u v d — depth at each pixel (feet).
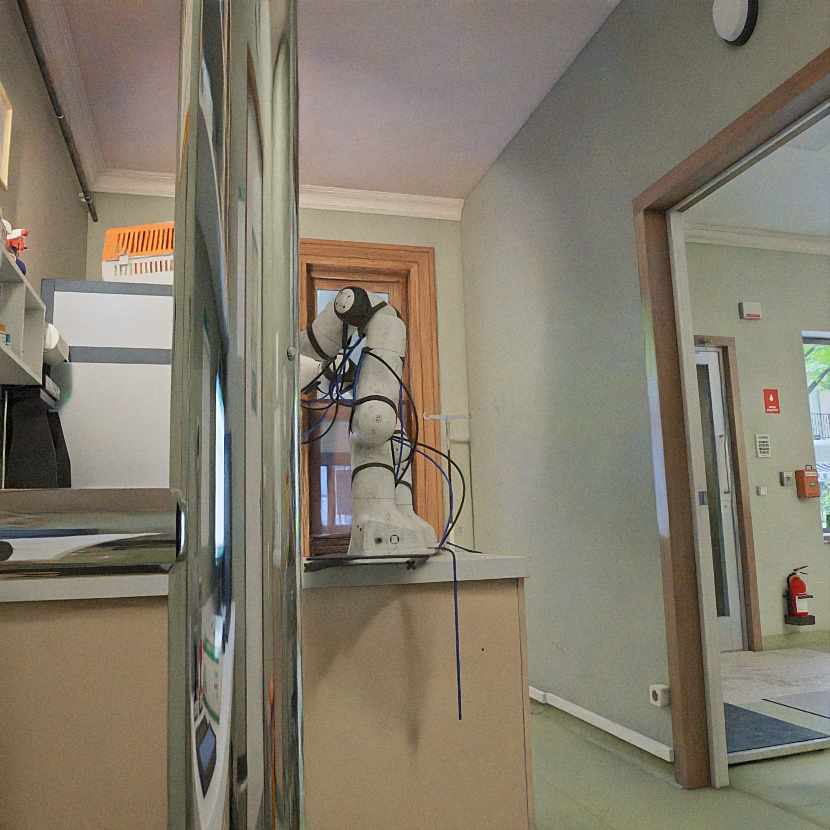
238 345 1.021
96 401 9.276
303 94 11.760
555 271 11.640
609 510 10.013
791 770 8.679
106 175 13.973
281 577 1.009
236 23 1.092
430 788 6.269
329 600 6.281
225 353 1.016
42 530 0.950
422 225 15.825
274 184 1.084
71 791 5.541
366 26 10.179
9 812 5.406
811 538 17.340
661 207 9.170
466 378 15.570
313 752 6.060
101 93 11.491
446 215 15.948
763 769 8.768
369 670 6.282
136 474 9.276
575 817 7.593
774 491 17.248
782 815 7.371
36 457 8.038
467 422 15.429
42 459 8.051
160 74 11.078
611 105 10.020
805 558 17.210
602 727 9.911
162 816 5.684
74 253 12.623
